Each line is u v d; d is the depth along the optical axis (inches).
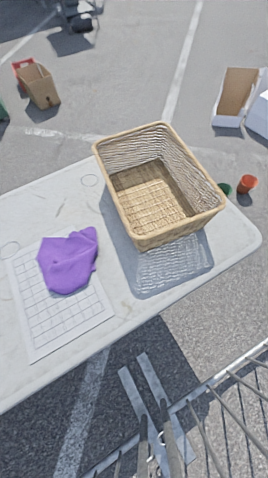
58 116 79.13
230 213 21.06
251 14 112.91
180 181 23.44
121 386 38.12
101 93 84.88
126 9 127.69
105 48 104.09
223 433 34.29
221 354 39.54
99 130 73.65
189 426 34.95
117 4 132.79
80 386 38.50
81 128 74.80
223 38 101.47
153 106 78.48
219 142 67.05
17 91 89.61
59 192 23.76
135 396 36.92
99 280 18.54
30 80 81.84
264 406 35.58
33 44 111.59
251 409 35.50
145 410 35.92
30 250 20.31
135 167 24.50
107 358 40.36
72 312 17.31
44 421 36.41
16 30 122.38
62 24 122.47
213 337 40.97
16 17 132.70
